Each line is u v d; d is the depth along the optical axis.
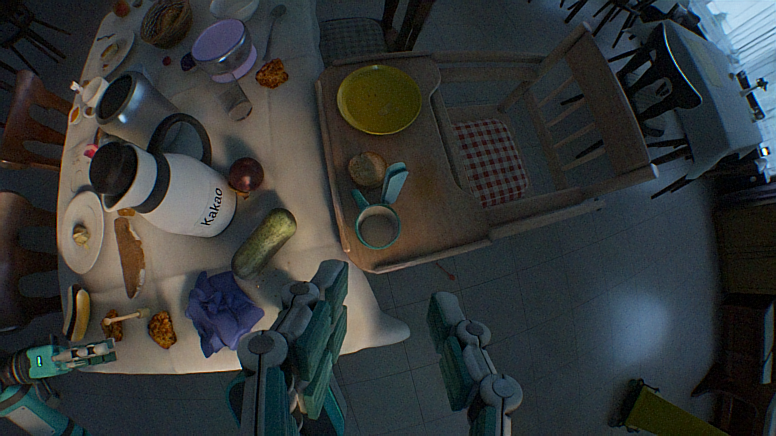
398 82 0.460
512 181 0.665
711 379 1.217
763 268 1.017
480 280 1.208
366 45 0.798
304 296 0.087
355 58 0.457
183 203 0.281
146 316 0.360
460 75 0.505
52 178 0.986
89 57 0.420
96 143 0.384
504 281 1.219
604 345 1.228
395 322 0.597
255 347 0.060
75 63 1.115
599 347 1.223
